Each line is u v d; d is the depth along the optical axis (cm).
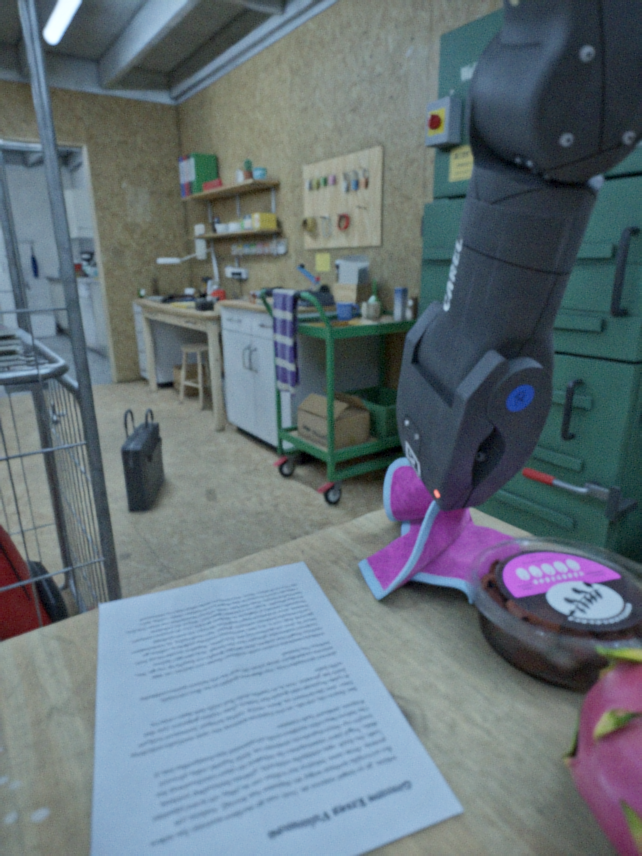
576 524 162.1
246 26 356.8
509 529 46.0
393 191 282.5
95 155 453.7
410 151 268.0
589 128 23.2
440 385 33.7
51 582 131.5
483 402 30.5
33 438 353.1
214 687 29.3
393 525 47.0
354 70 290.0
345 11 287.5
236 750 25.5
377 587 37.7
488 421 33.2
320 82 314.8
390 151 279.1
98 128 450.2
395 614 35.3
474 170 27.6
